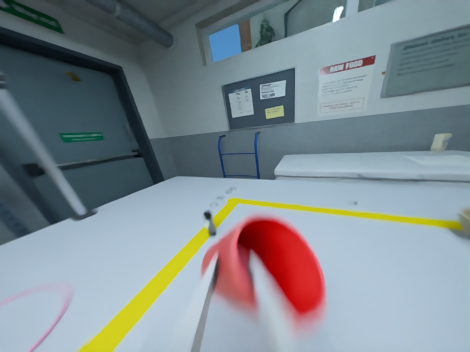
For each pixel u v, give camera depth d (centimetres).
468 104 88.0
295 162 101.1
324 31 98.5
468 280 22.3
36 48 103.3
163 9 123.2
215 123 157.8
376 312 19.6
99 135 142.9
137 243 37.7
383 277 23.9
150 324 20.7
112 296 25.1
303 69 110.9
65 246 39.3
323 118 118.8
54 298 25.7
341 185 60.5
